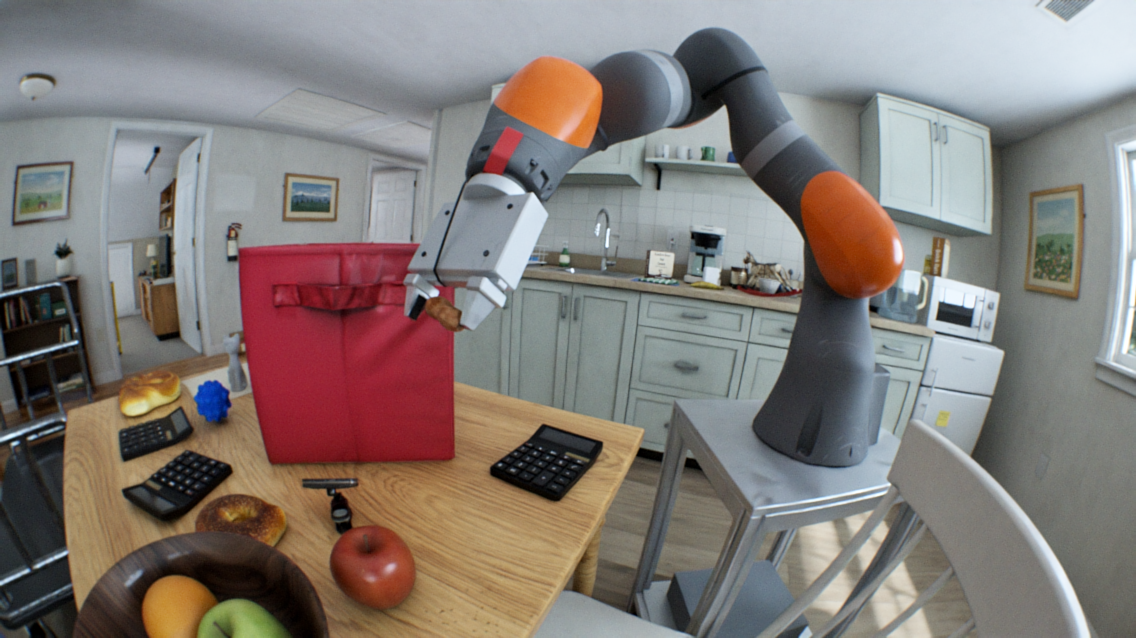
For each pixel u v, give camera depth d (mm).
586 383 1842
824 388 527
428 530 338
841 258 467
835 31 1002
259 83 1567
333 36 1283
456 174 2620
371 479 403
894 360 1272
